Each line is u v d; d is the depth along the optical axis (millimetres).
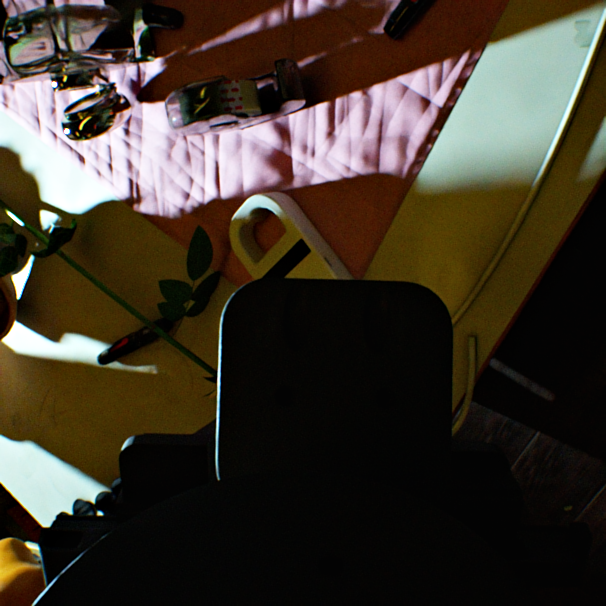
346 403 113
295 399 113
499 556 69
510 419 1289
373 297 115
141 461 185
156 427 576
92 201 544
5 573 412
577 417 1210
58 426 672
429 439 113
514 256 351
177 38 445
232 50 422
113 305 565
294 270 413
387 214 389
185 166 473
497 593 65
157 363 552
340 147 395
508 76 329
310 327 113
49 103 542
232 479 86
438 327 114
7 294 609
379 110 374
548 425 1247
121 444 615
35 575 408
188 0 431
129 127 495
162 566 72
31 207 597
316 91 394
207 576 70
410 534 74
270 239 445
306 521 77
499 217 350
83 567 73
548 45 315
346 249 412
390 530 75
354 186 396
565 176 326
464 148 352
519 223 342
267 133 423
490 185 349
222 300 487
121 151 507
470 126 347
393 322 114
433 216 372
